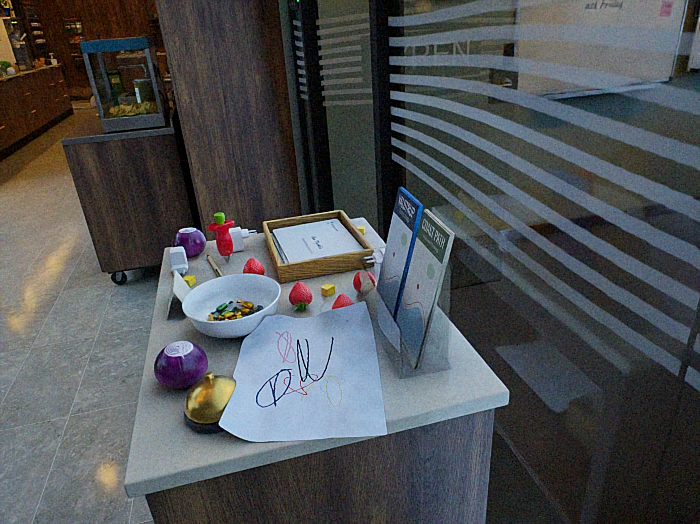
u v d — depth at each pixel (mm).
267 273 1056
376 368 749
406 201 809
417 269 748
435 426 694
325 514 709
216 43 2383
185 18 2309
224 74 2447
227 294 923
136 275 3162
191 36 2345
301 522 704
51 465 1803
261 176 2698
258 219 2792
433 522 779
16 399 2145
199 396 651
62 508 1635
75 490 1697
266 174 2700
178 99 2441
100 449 1857
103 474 1751
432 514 771
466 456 736
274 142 2642
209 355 806
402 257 808
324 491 690
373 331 838
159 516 633
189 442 639
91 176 2690
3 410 2086
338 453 668
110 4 11234
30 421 2016
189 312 845
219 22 2351
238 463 617
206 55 2393
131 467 609
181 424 669
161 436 652
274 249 1066
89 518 1595
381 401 685
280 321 860
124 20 11425
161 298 986
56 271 3289
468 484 763
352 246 1095
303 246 1111
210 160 2596
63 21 11131
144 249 2924
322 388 716
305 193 2800
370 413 665
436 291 689
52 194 4903
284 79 2527
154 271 3198
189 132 2514
